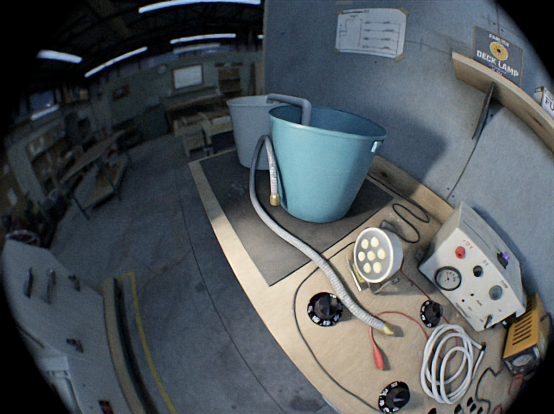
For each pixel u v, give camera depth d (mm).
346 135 222
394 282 219
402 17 197
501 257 131
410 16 175
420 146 416
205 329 866
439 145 357
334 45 460
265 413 498
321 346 208
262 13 3181
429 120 350
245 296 1078
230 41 4919
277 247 339
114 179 1745
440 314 197
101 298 632
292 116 393
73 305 310
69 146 1705
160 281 1051
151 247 1263
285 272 300
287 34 587
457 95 231
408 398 101
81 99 1696
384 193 500
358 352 196
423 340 188
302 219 393
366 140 237
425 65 261
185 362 665
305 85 701
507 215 198
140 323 761
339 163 266
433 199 424
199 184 489
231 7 2558
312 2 364
